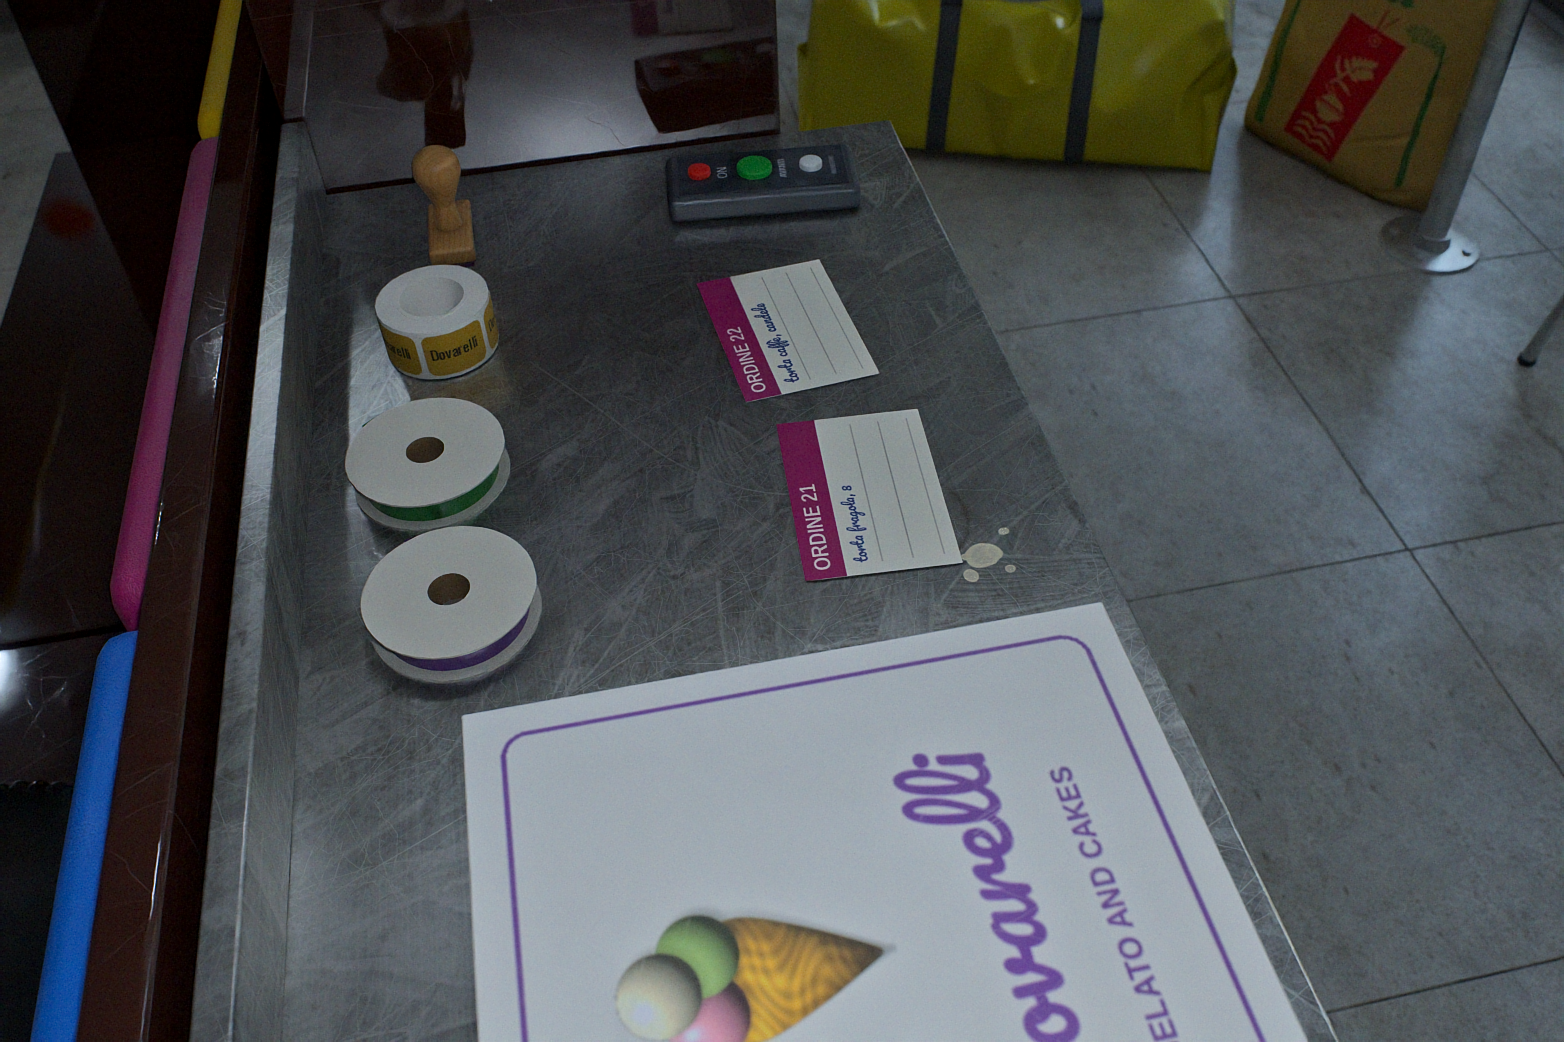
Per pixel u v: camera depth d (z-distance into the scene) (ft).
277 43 3.062
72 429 5.099
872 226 3.176
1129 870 1.591
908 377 2.806
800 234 3.161
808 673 1.800
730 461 2.649
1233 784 5.558
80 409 5.177
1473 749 5.639
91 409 5.175
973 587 2.414
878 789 1.676
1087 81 8.180
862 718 1.749
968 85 8.324
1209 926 1.540
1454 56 7.631
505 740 1.740
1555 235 8.087
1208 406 7.125
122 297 5.658
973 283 7.896
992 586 2.415
